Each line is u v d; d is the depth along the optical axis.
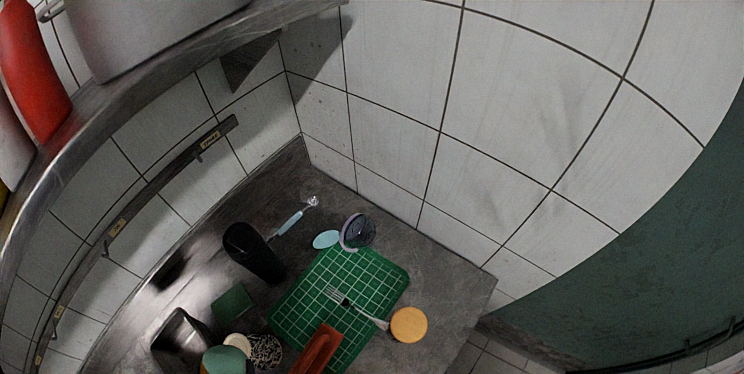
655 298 0.340
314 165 0.803
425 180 0.505
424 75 0.342
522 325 0.895
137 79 0.119
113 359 0.313
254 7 0.194
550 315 0.712
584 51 0.182
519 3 0.195
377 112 0.459
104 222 0.294
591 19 0.154
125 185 0.322
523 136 0.305
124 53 0.120
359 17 0.332
